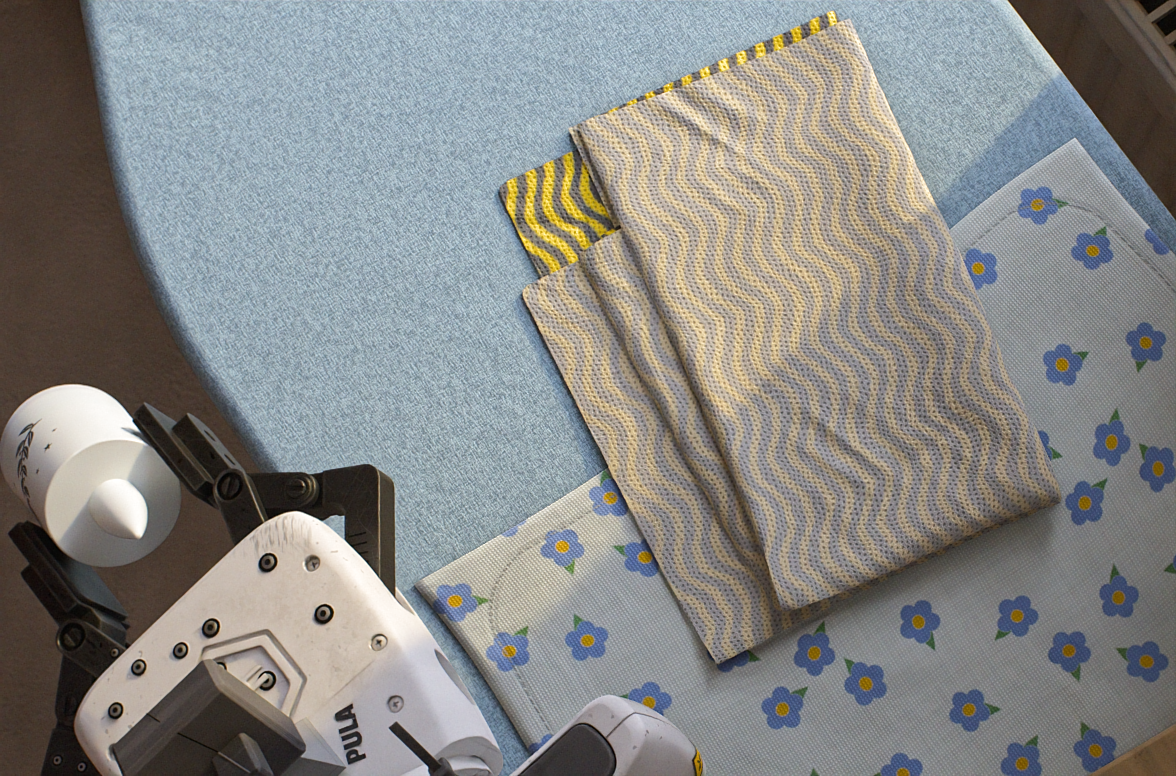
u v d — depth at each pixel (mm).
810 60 982
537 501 954
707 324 958
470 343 965
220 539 1834
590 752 651
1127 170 983
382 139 980
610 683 940
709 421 949
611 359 962
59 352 1859
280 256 971
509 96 984
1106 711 941
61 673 734
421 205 975
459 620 944
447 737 676
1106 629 947
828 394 953
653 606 946
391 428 959
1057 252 973
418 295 969
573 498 953
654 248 963
